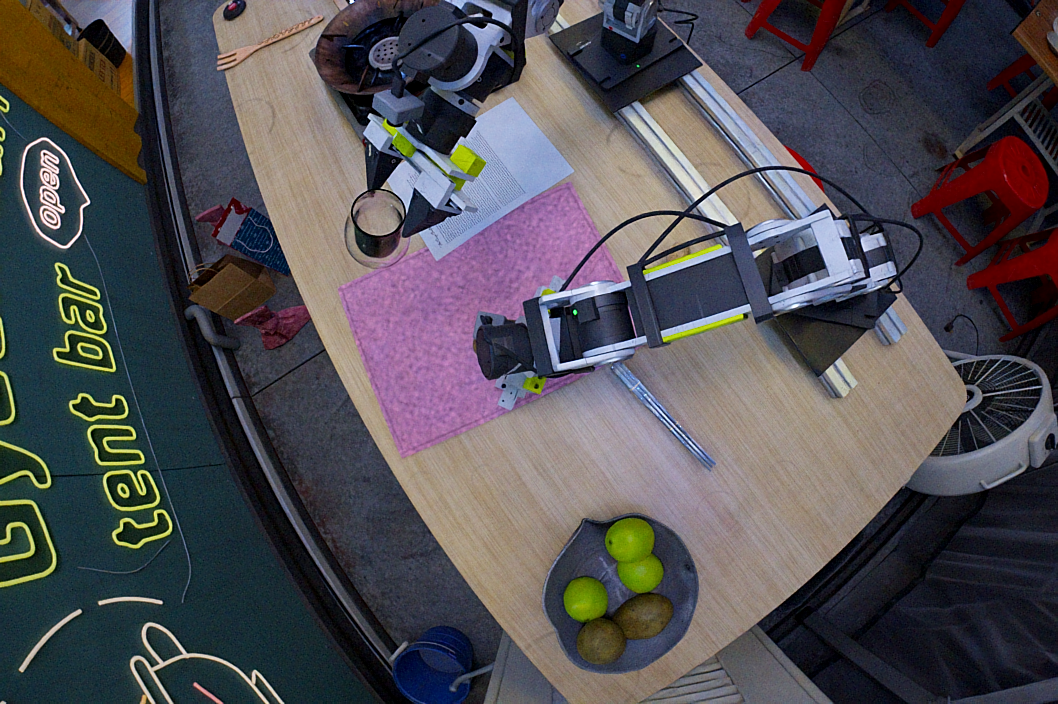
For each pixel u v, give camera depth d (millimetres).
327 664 807
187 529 750
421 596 1167
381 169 523
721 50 1951
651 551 571
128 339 936
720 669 676
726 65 1921
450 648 988
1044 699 318
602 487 678
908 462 686
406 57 393
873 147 1805
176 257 1408
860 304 739
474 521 651
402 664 956
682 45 931
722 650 737
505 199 850
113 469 647
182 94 1819
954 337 1510
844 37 2034
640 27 801
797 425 717
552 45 985
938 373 747
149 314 1085
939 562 1187
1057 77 1094
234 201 1251
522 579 618
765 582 617
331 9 1024
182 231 1490
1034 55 1133
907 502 1268
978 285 1530
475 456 690
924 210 1631
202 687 454
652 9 785
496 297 782
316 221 823
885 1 2170
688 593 574
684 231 839
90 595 394
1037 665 915
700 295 428
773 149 909
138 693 332
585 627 527
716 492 677
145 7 1930
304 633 835
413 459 682
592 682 549
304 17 1015
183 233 1491
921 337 773
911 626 1096
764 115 1834
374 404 711
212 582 703
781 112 1844
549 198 850
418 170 495
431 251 806
